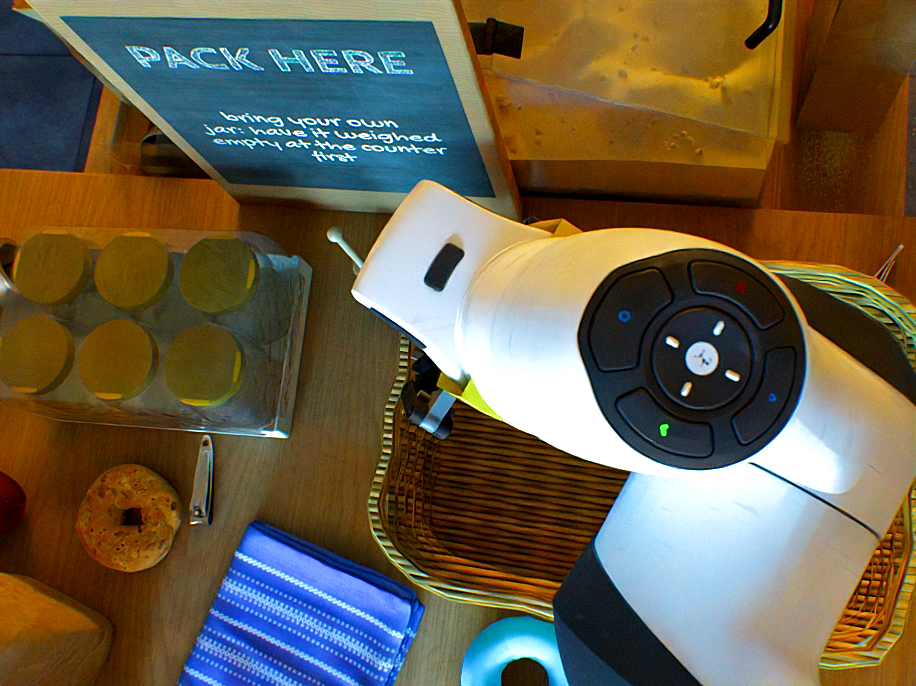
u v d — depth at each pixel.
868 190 0.937
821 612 0.344
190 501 0.836
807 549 0.338
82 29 0.603
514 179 0.779
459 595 0.604
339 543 0.802
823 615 0.345
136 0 0.561
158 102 0.694
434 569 0.634
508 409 0.396
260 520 0.820
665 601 0.342
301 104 0.666
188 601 0.815
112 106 1.129
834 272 0.607
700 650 0.334
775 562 0.336
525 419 0.354
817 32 0.868
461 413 0.729
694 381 0.290
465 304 0.415
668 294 0.290
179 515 0.821
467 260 0.421
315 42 0.580
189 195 0.908
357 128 0.692
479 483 0.714
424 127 0.675
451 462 0.722
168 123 0.729
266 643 0.784
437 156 0.722
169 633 0.812
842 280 0.607
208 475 0.829
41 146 1.984
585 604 0.361
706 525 0.344
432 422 0.530
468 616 0.768
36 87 2.022
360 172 0.773
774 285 0.296
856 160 0.947
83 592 0.835
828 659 0.556
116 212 0.919
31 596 0.774
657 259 0.295
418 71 0.598
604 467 0.699
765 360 0.292
